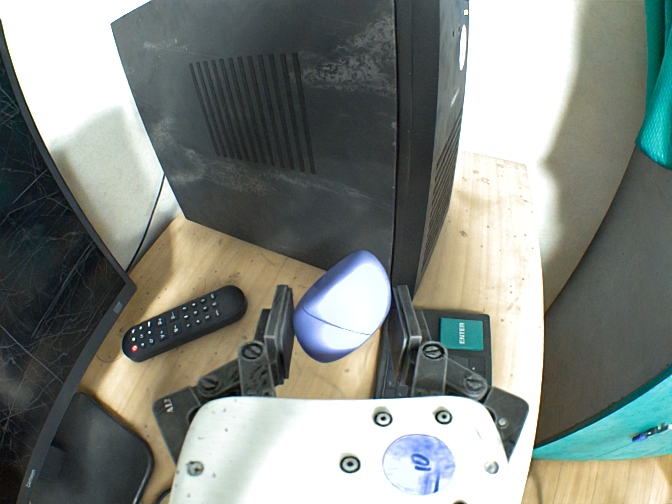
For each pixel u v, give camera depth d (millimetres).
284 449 76
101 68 329
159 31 250
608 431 407
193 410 103
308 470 70
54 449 225
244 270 446
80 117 327
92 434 268
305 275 430
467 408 88
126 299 298
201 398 109
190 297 422
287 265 445
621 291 439
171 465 264
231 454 74
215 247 484
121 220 454
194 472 68
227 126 314
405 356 132
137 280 454
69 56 267
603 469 611
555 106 462
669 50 142
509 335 334
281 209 373
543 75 432
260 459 73
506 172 547
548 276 766
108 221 428
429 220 304
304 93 244
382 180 273
